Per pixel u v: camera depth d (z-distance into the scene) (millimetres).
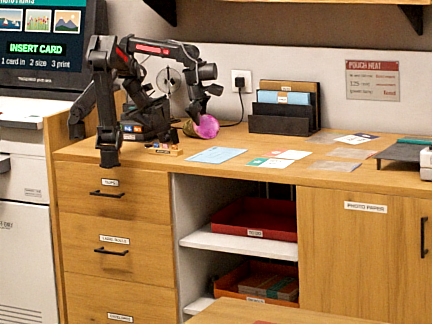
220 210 4186
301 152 4040
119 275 4201
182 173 4057
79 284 4304
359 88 4265
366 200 3645
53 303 4516
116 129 3954
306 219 3767
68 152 4205
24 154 4427
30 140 4395
